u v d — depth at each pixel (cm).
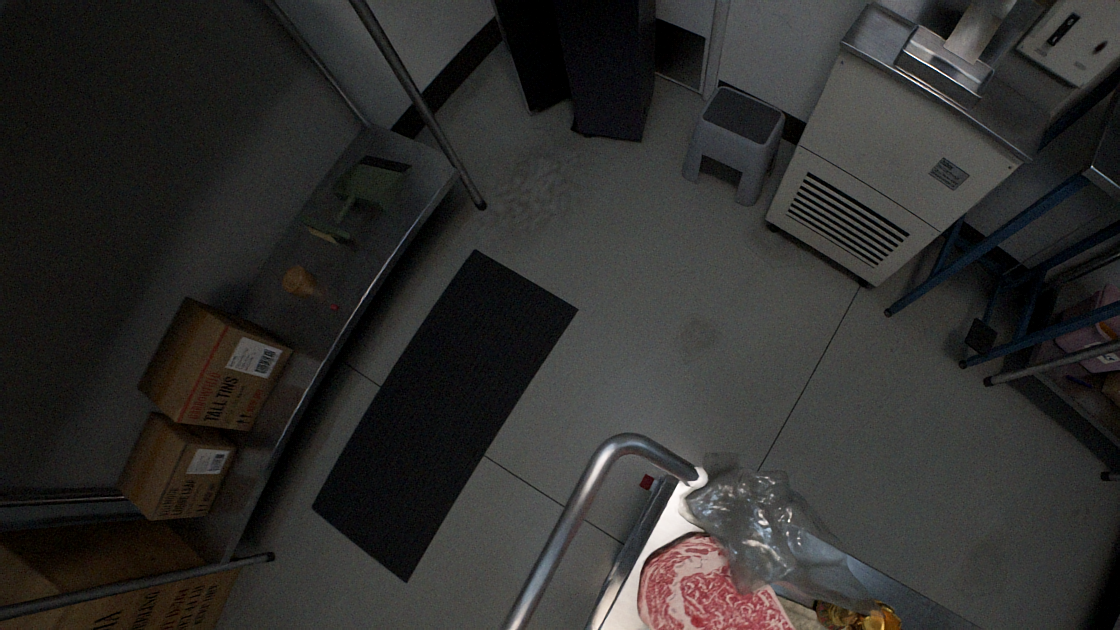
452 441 117.8
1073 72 49.7
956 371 119.2
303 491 117.7
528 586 26.8
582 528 116.8
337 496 117.2
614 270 121.2
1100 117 67.1
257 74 74.3
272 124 83.4
